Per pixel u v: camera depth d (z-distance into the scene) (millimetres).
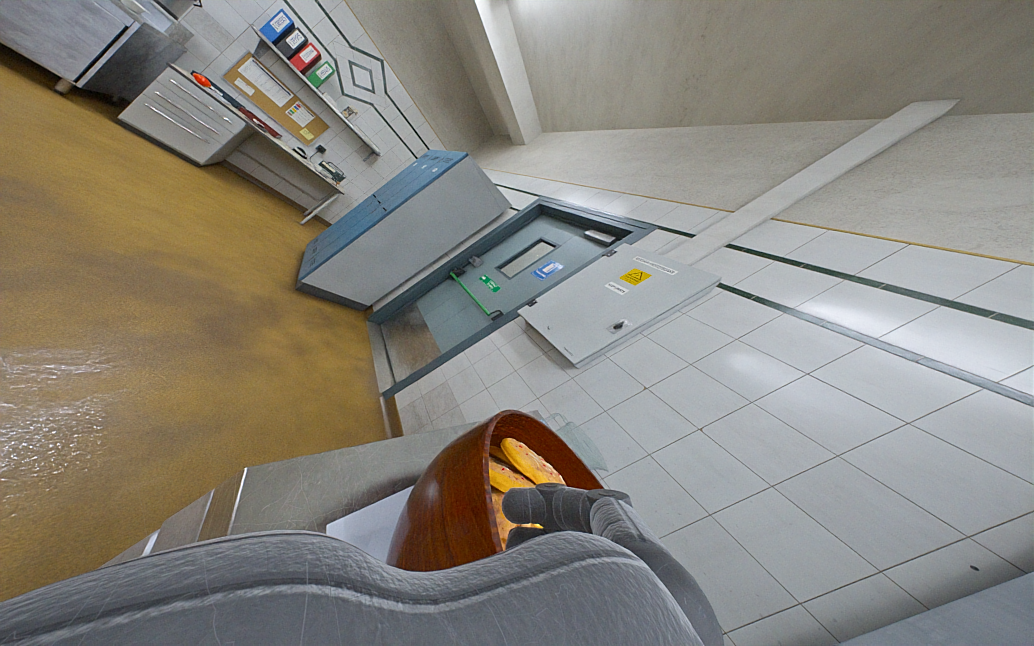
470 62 2347
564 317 925
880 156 852
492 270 1679
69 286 732
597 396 834
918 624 380
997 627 340
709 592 519
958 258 623
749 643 467
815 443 564
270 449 767
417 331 1684
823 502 516
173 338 821
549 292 1029
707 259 924
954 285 601
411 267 1804
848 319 654
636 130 1658
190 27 1689
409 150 2846
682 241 1016
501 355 1118
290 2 1779
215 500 161
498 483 182
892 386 559
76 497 476
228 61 1860
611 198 1375
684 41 1145
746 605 491
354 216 1752
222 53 1822
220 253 1312
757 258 845
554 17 1474
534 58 1802
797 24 892
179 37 1630
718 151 1211
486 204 1656
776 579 492
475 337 1253
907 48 782
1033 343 506
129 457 559
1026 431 458
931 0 702
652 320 788
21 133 1028
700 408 693
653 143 1490
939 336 568
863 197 805
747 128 1207
